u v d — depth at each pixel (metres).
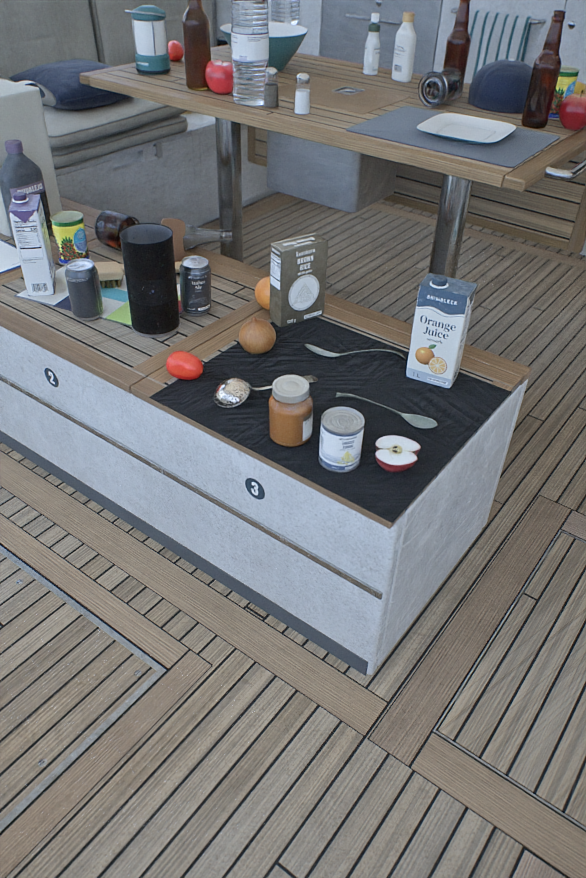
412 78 2.003
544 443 1.910
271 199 3.281
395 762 1.207
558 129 1.631
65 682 1.306
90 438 1.532
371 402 1.247
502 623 1.441
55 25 2.637
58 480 1.734
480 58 2.668
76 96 2.348
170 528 1.517
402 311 2.469
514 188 1.362
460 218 1.771
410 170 2.224
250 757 1.206
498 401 1.288
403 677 1.336
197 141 2.777
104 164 2.463
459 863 1.086
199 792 1.157
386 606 1.211
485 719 1.274
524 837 1.118
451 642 1.401
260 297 1.492
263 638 1.394
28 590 1.469
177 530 1.502
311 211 3.179
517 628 1.432
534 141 1.538
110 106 2.496
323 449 1.109
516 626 1.436
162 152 2.640
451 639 1.406
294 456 1.148
